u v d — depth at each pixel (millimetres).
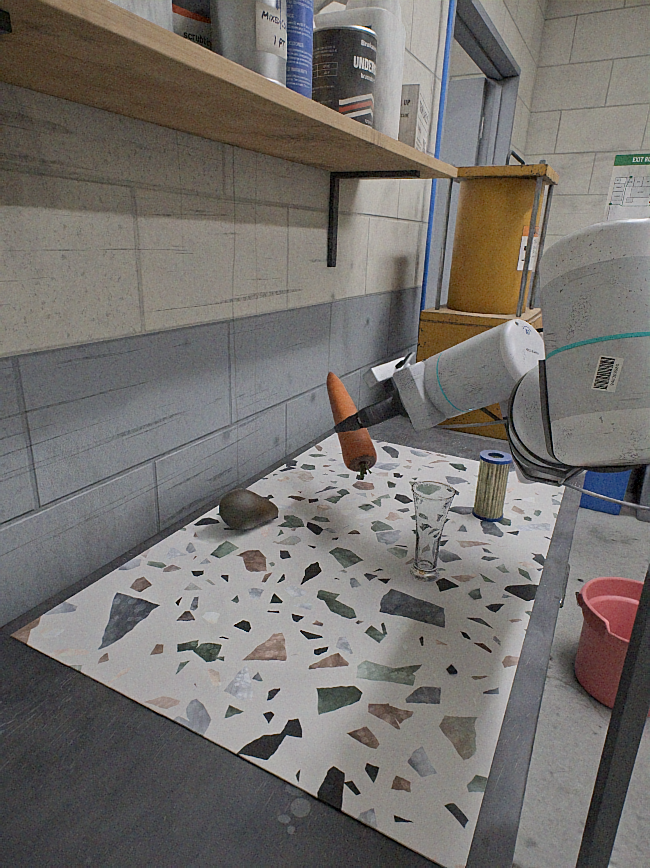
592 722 1694
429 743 539
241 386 1068
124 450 830
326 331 1344
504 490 961
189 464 971
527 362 709
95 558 819
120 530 853
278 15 609
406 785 497
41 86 596
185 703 573
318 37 802
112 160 722
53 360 697
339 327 1404
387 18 910
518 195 1396
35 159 633
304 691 593
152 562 813
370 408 876
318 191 1192
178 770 506
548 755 1578
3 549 685
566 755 1581
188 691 588
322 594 754
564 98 2915
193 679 604
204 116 702
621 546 2690
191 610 713
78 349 727
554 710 1729
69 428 736
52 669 615
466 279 1496
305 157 1017
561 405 427
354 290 1443
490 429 1514
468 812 477
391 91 962
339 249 1327
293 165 1091
